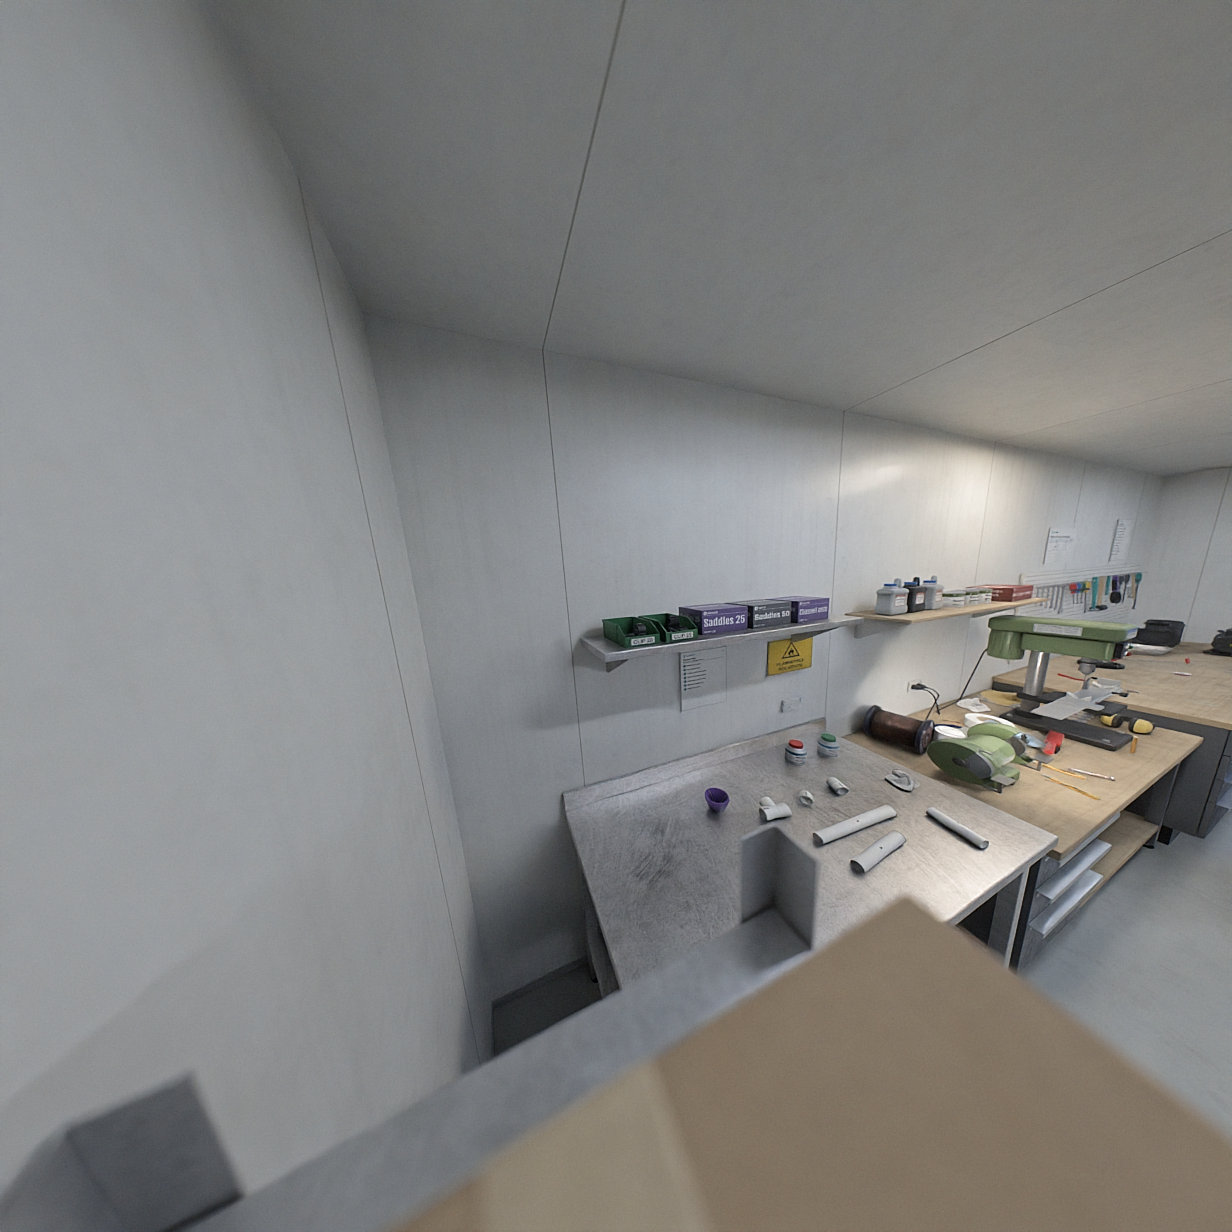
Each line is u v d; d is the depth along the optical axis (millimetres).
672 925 687
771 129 426
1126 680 1866
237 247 300
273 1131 210
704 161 457
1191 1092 843
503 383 805
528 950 1084
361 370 624
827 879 772
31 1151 114
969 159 468
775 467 1155
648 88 385
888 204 522
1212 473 2443
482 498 827
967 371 1005
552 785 1023
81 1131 121
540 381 835
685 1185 72
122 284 189
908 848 846
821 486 1251
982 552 1760
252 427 286
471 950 874
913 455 1424
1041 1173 71
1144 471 2414
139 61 222
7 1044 112
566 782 1040
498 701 920
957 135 440
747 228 550
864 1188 70
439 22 333
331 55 351
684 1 327
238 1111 189
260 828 233
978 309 754
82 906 136
